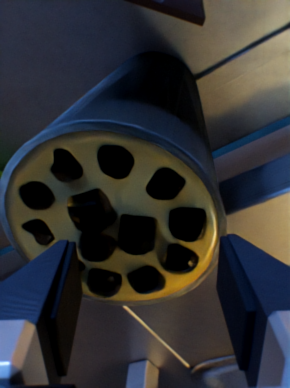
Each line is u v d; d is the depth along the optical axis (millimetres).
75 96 272
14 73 265
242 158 311
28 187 138
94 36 243
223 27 233
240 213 256
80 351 400
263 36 234
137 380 382
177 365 399
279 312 65
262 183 259
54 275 85
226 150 341
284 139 297
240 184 271
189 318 341
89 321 360
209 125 276
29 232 151
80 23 239
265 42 233
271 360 65
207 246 142
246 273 83
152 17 233
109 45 246
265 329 71
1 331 63
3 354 59
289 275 82
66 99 274
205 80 252
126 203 136
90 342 386
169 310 336
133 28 238
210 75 249
